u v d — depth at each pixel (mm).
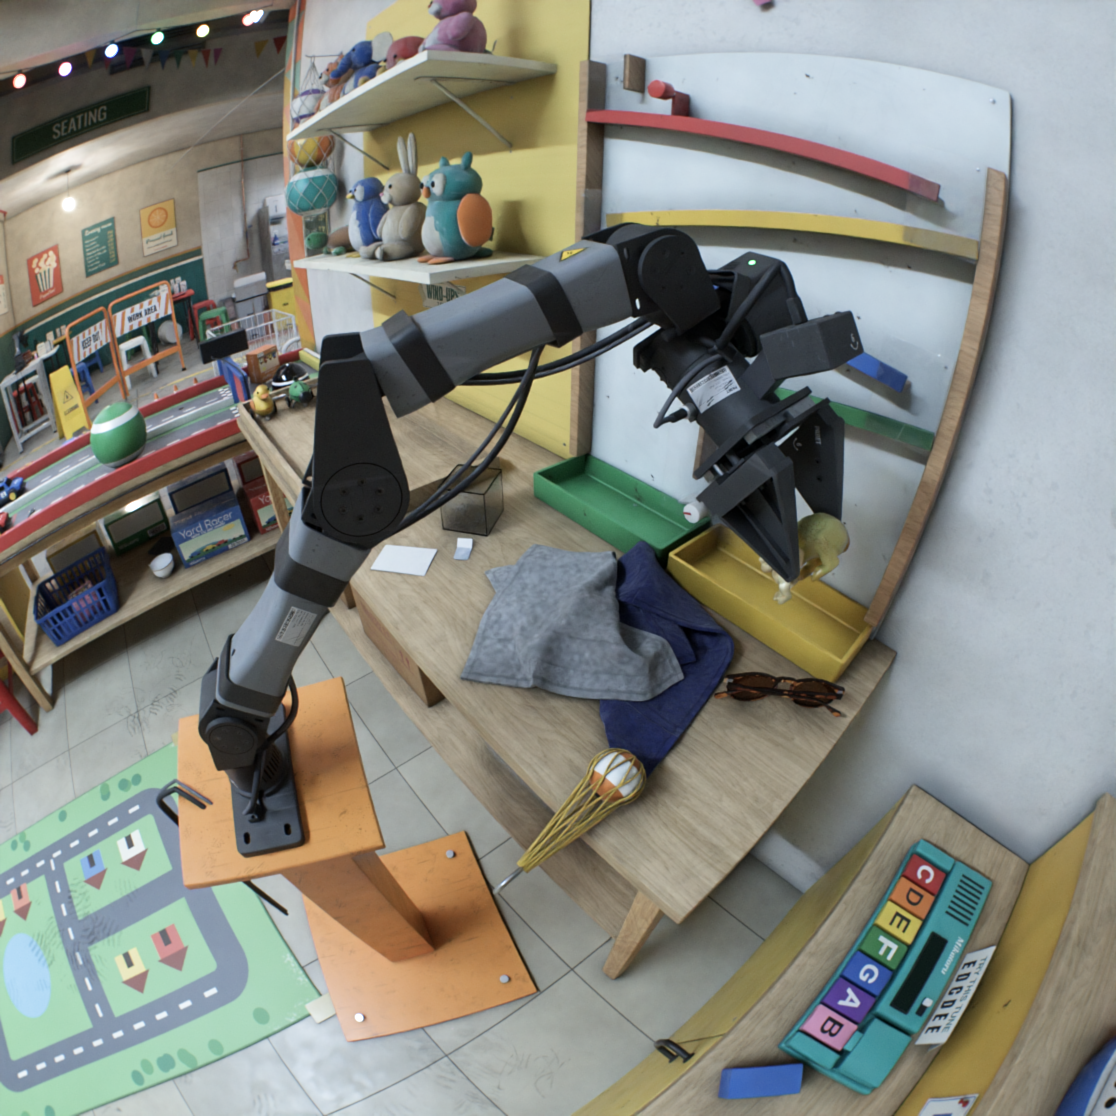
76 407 3077
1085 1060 143
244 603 1732
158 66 2186
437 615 704
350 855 445
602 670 599
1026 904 437
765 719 581
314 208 1249
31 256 3379
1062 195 267
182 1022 625
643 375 801
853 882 561
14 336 2699
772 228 511
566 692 602
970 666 574
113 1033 510
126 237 4401
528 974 885
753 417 348
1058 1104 121
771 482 358
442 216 742
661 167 601
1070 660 450
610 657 589
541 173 762
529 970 901
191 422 1513
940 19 234
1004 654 529
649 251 312
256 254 5952
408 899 891
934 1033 343
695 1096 358
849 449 600
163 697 1367
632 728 562
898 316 480
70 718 1222
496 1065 720
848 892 549
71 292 4172
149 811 1052
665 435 820
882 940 462
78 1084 336
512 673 625
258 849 418
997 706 553
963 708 599
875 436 565
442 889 1029
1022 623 498
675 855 456
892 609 647
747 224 525
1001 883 505
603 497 928
